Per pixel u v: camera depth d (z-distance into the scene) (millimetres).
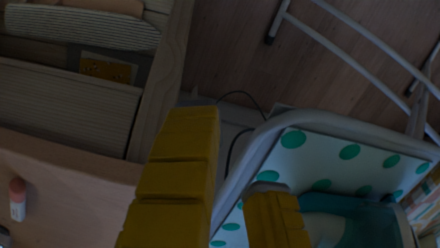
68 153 272
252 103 1332
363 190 270
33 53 892
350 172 250
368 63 1159
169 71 456
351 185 264
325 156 234
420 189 278
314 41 1106
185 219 60
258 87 1271
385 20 1006
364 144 226
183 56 500
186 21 605
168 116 100
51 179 273
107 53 895
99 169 273
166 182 70
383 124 1409
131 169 286
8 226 381
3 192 303
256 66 1198
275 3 1004
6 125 289
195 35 1105
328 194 259
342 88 1260
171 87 429
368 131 203
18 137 261
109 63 917
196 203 66
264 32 1090
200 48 1145
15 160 254
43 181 276
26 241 416
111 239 364
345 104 1324
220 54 1163
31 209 325
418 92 836
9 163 259
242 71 1217
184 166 75
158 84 425
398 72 1177
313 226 238
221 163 1082
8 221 366
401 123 1402
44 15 672
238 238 337
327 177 254
